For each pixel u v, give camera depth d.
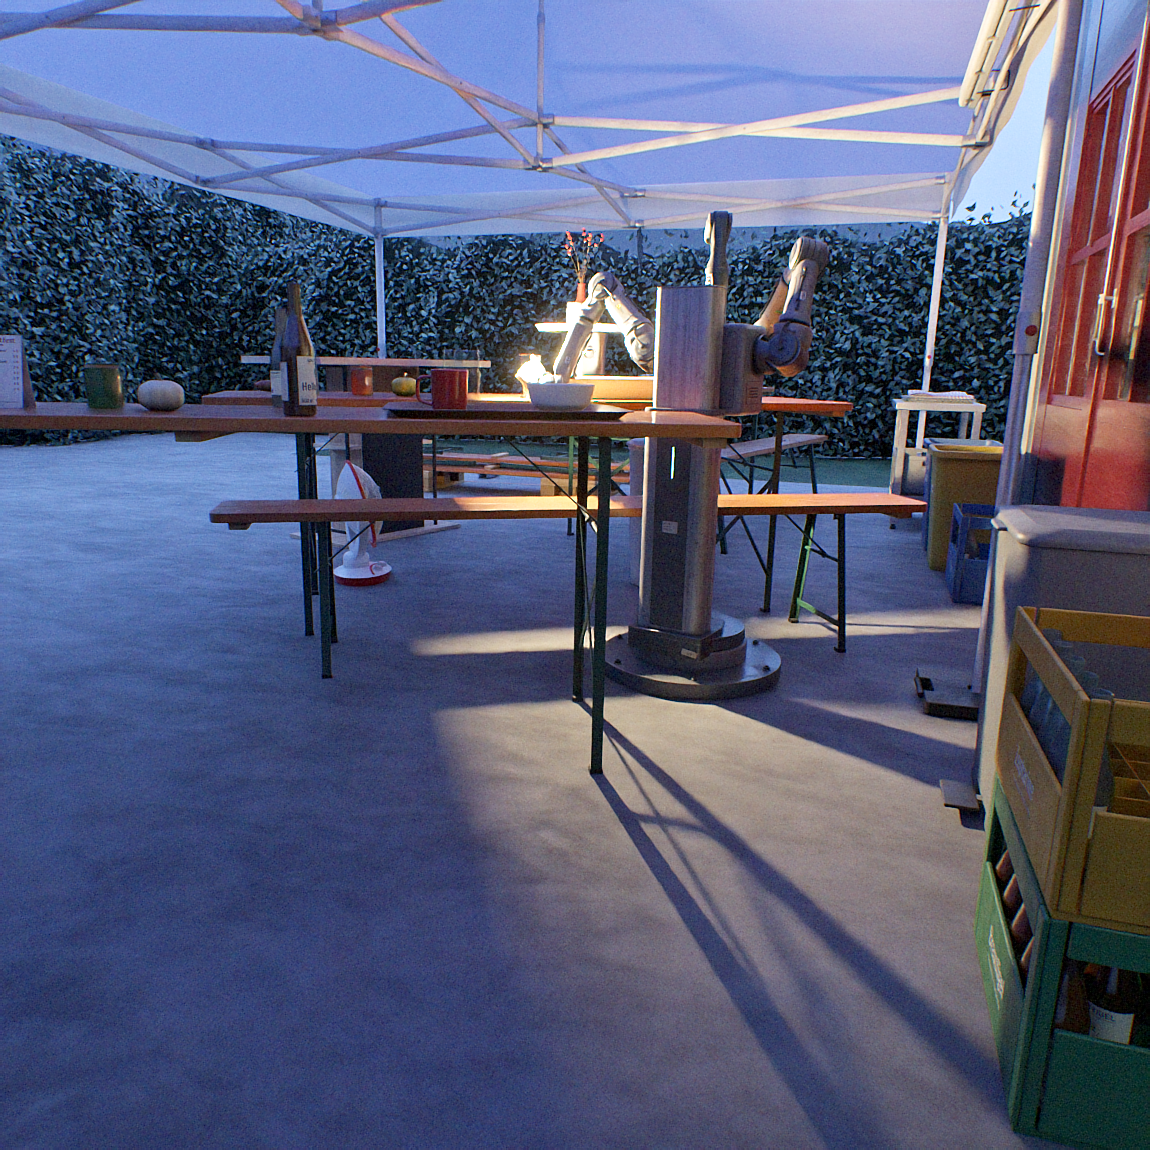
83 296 9.208
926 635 3.041
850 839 1.701
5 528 4.615
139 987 1.263
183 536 4.497
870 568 4.069
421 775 1.932
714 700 2.404
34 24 2.886
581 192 6.227
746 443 5.072
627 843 1.671
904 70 3.954
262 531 4.670
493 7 4.634
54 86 4.059
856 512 2.795
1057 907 0.973
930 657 2.805
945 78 3.899
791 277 2.497
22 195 8.760
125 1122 1.039
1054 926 0.979
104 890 1.492
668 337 2.340
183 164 4.843
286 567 3.862
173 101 4.486
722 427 1.779
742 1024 1.214
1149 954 0.953
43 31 3.627
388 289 10.425
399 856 1.612
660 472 2.406
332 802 1.805
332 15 2.559
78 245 9.308
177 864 1.573
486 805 1.805
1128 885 0.944
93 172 9.698
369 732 2.151
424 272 10.376
